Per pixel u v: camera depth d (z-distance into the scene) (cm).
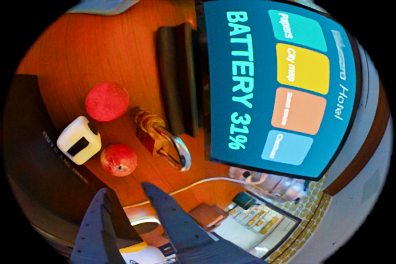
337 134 7.6
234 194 49.7
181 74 11.6
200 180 25.6
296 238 107.0
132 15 5.7
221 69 10.5
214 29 8.0
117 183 13.9
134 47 8.5
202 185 27.2
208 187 29.6
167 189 20.5
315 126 8.9
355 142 107.4
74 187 5.7
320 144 9.3
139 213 18.9
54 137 6.1
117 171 9.5
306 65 6.4
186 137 18.0
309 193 192.0
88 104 6.7
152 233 26.1
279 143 11.9
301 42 5.2
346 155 137.2
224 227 439.8
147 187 6.8
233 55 9.2
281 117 10.4
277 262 68.8
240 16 6.0
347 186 104.2
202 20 7.6
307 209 159.2
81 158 7.1
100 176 12.0
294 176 12.9
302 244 84.3
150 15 6.7
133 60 9.3
